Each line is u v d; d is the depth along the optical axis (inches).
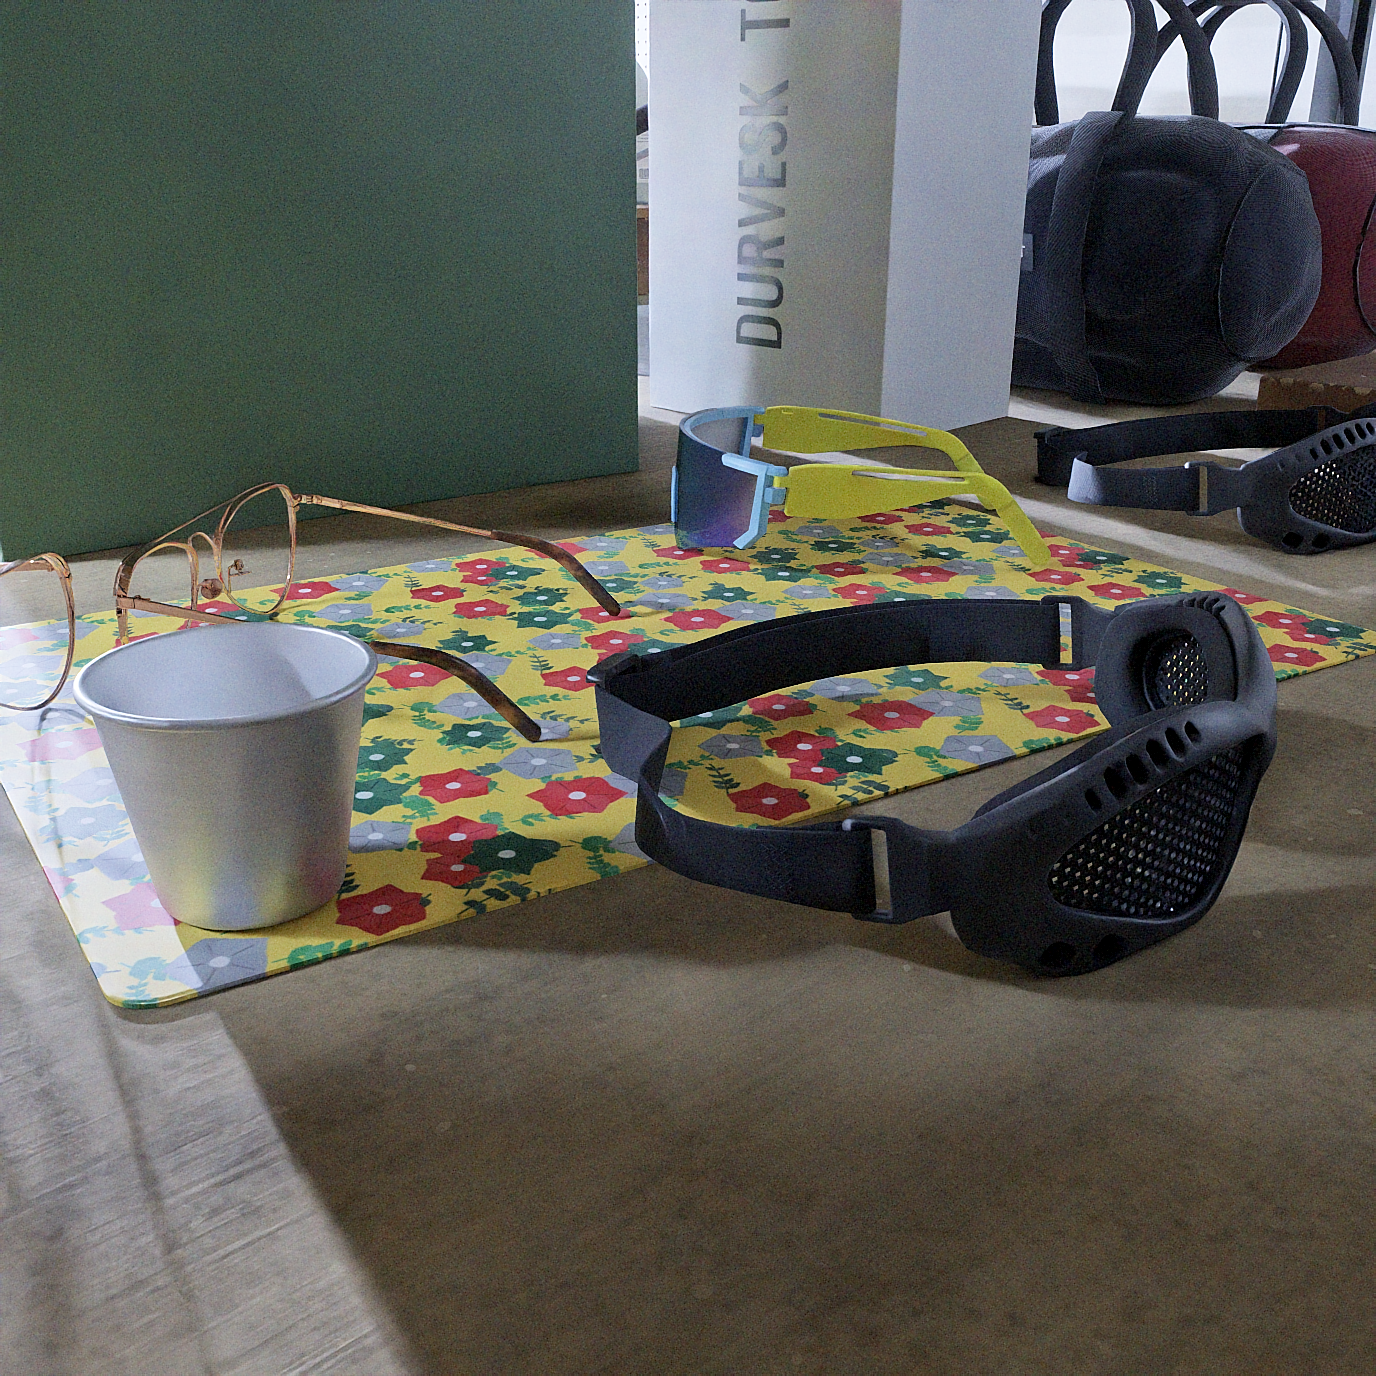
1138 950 13.82
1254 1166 10.96
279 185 26.30
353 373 28.18
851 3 32.57
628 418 32.10
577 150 29.50
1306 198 37.57
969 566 25.58
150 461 26.47
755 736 18.46
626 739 17.11
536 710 19.24
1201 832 13.88
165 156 25.06
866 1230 10.31
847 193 33.96
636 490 30.99
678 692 18.20
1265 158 36.79
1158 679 17.67
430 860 15.33
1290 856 15.61
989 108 34.85
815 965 13.55
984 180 35.45
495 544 26.99
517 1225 10.34
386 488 29.32
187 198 25.47
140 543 26.83
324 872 14.14
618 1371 9.14
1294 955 13.75
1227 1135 11.30
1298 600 24.01
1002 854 12.40
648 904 14.60
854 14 32.59
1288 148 42.93
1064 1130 11.34
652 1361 9.21
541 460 31.20
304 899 14.05
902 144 32.88
